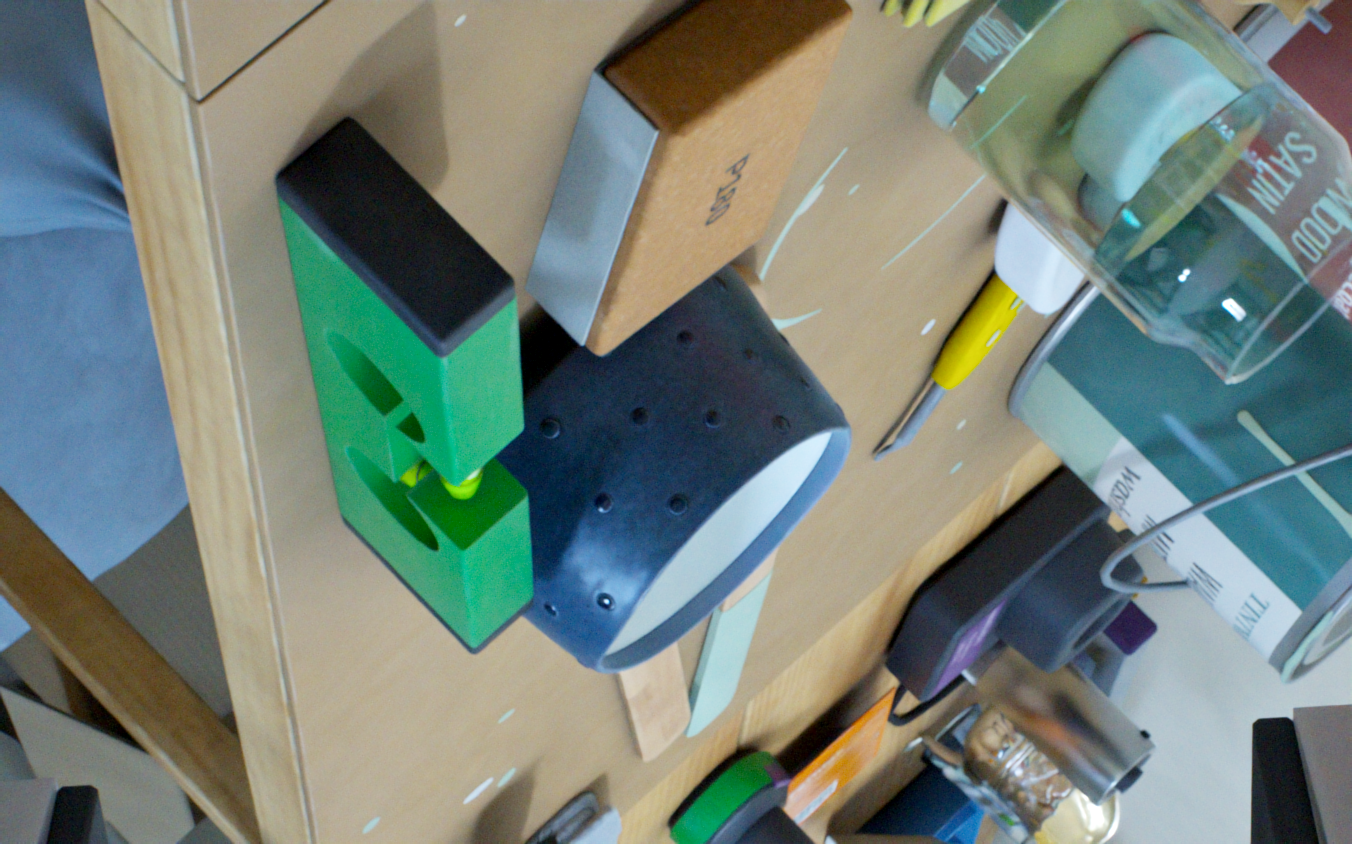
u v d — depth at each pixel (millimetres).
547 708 1409
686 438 1042
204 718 1615
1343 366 1533
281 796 1295
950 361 1440
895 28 1097
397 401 922
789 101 975
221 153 807
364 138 841
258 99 800
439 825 1421
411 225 836
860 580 1665
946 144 1233
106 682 1615
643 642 1118
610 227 975
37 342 2328
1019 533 1854
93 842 193
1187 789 2524
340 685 1181
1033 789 2142
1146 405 1550
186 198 839
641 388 1043
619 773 1592
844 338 1324
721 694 1597
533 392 1041
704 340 1054
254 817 1605
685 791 1789
